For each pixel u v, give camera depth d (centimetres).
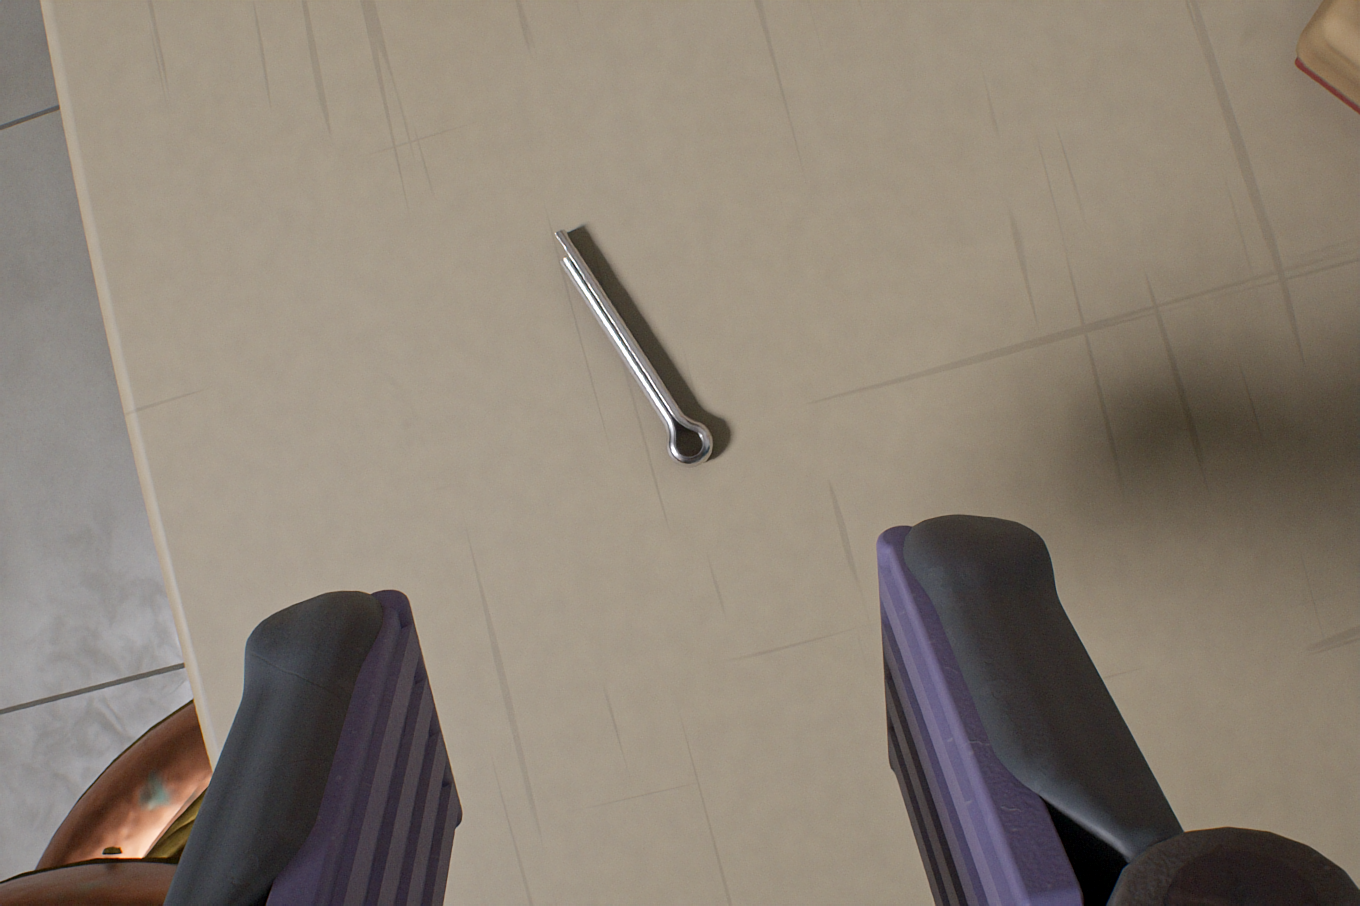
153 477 18.8
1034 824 8.5
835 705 18.1
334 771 9.7
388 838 10.2
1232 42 18.0
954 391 18.1
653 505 18.3
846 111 18.3
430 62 18.7
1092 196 18.1
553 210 18.5
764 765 18.1
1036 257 18.1
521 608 18.4
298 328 18.7
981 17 18.3
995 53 18.2
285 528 18.6
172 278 18.9
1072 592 17.9
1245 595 17.8
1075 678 9.7
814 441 18.2
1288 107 17.9
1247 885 7.6
